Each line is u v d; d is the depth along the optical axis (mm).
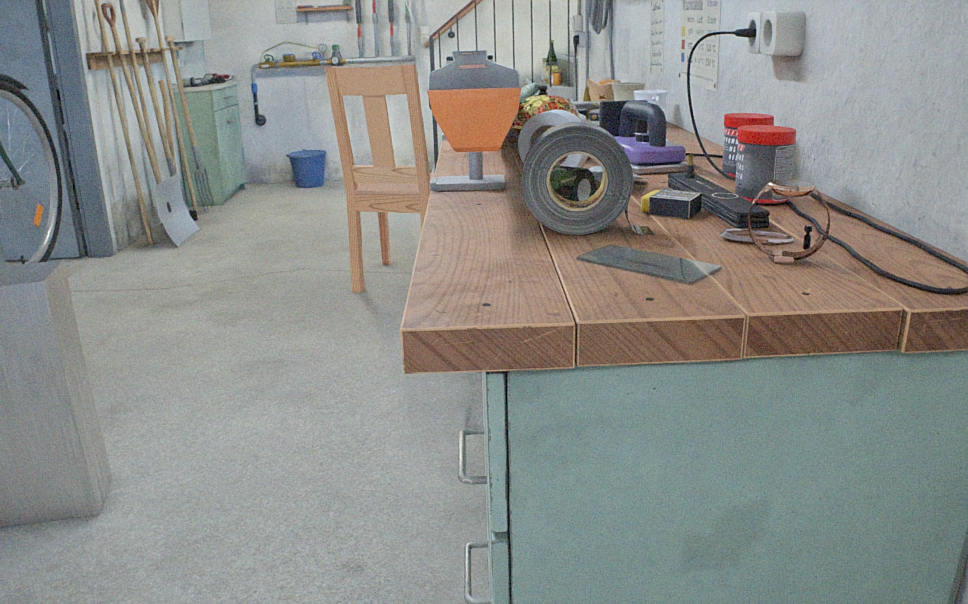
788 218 924
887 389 662
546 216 863
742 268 736
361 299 3301
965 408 672
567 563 713
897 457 687
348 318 3086
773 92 1232
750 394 659
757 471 686
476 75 953
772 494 695
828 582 733
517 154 1439
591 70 3081
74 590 1550
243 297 3370
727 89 1458
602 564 715
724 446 676
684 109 1766
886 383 660
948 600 748
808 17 1081
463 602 1519
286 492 1909
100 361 2722
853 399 665
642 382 652
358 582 1582
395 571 1615
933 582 739
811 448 680
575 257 785
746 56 1345
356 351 2763
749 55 1329
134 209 4435
